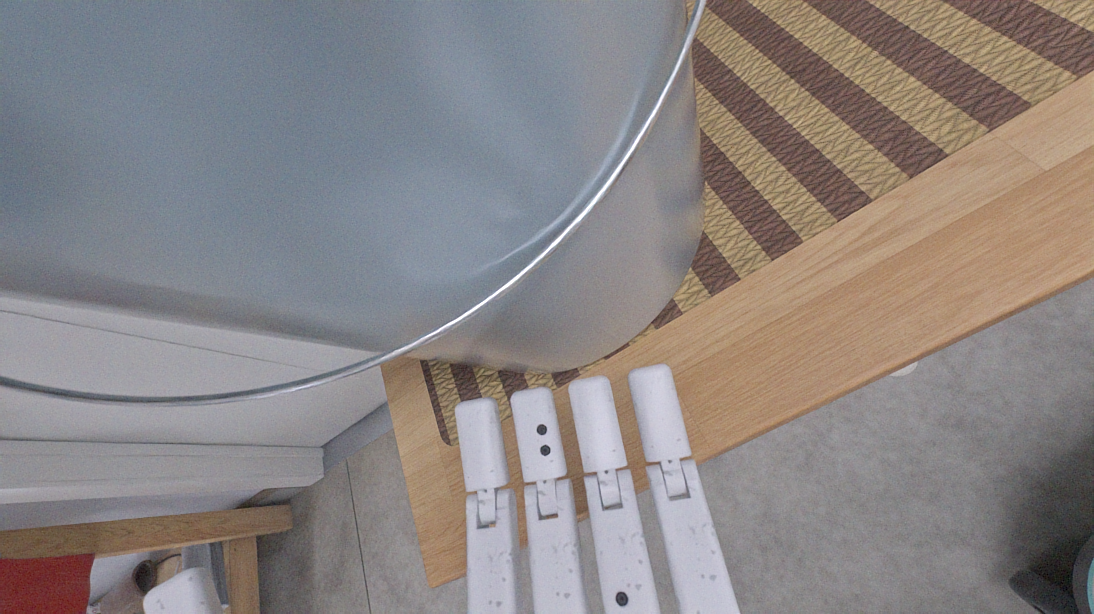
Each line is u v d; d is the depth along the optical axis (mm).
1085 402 740
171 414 1120
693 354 243
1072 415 743
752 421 220
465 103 79
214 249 79
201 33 52
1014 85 202
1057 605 597
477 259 115
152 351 916
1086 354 755
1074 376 755
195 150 62
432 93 74
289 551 1579
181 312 101
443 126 79
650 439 132
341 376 123
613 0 92
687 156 172
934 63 221
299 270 92
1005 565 733
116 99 53
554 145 101
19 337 770
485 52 75
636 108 119
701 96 282
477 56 75
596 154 115
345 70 63
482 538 132
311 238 85
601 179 123
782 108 253
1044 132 195
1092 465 717
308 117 66
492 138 88
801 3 266
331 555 1475
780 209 238
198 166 64
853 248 219
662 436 132
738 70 274
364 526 1439
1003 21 211
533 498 136
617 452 133
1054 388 762
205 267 83
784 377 218
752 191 248
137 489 1160
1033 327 796
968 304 192
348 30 60
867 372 203
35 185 58
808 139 241
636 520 126
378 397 1480
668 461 136
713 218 255
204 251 79
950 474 796
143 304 94
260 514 1531
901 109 223
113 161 59
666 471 132
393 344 151
